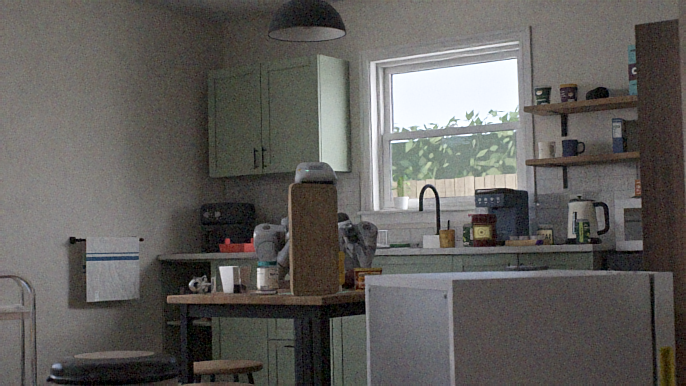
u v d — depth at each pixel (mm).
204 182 6991
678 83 2557
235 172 6680
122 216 6383
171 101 6772
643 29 2609
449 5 6231
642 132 2604
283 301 3649
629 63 5465
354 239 4439
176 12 6847
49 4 6001
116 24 6414
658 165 2580
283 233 4776
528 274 2116
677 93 2558
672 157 2561
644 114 2602
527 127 5922
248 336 6226
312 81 6362
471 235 5612
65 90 6068
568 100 5613
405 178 6367
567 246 5099
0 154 5683
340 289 3858
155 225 6606
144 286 6505
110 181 6318
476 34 6109
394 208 6485
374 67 6568
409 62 6452
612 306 1993
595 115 5713
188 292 6695
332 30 4257
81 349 6076
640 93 2609
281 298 3655
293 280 3621
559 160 5555
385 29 6476
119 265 6240
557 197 5812
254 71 6614
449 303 1912
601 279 1989
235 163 6692
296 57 6850
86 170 6170
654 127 2588
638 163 5574
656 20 5539
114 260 6212
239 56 7118
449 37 6210
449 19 6229
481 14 6112
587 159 5469
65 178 6039
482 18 6108
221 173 6744
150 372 2496
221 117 6766
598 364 1978
